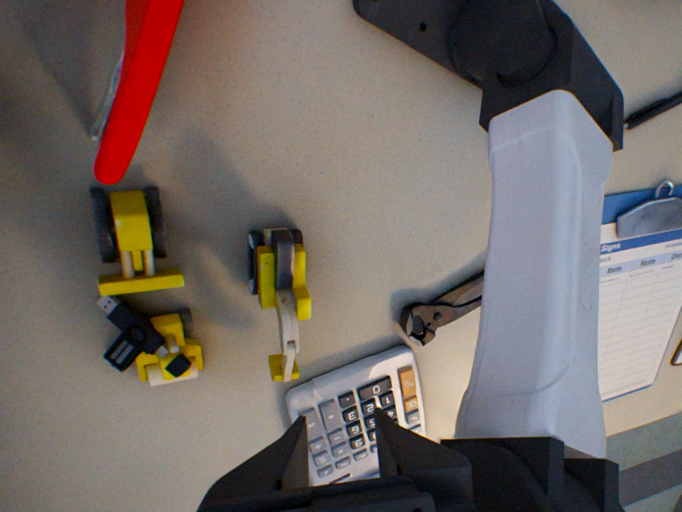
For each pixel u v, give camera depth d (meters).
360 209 0.482
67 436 0.463
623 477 2.749
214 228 0.432
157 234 0.390
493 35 0.367
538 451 0.253
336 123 0.435
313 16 0.390
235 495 0.166
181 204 0.412
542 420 0.261
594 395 0.296
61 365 0.431
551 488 0.247
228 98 0.391
